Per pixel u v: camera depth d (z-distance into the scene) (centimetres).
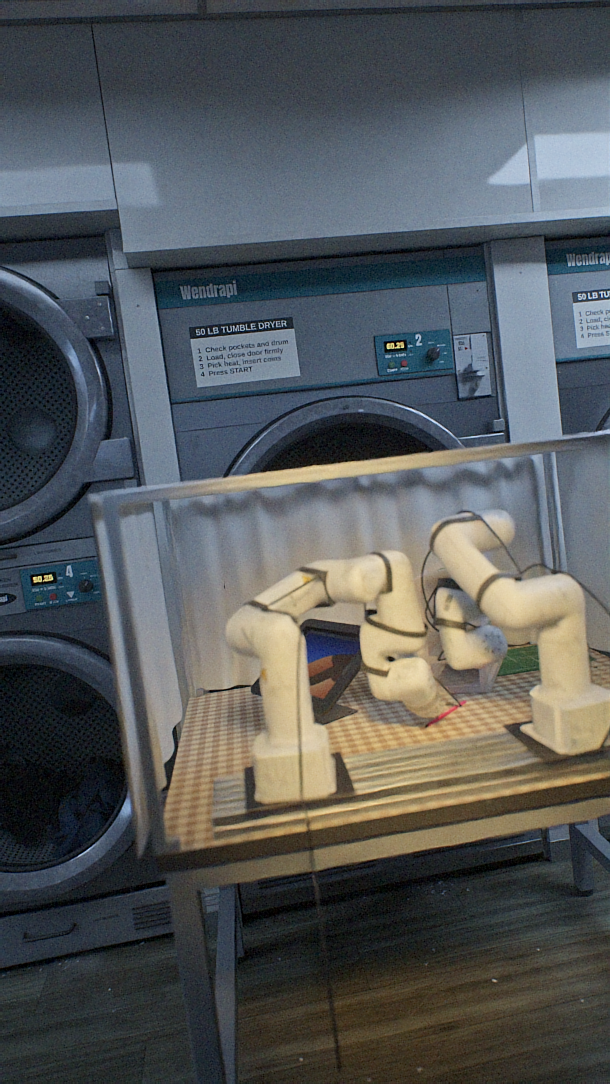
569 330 212.2
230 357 198.0
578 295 211.8
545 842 222.9
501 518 130.6
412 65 186.1
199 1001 109.9
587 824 200.2
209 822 115.1
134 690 104.3
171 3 170.8
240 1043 164.3
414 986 175.6
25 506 189.8
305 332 200.6
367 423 203.3
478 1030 159.5
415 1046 157.2
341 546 194.6
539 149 192.7
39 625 196.3
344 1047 159.4
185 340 195.9
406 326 204.8
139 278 191.5
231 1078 128.4
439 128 188.3
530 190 193.1
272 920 209.7
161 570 187.1
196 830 112.9
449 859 217.4
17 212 174.1
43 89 173.4
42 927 200.9
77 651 193.3
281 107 182.0
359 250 200.6
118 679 105.3
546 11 190.4
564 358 212.3
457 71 188.0
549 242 209.4
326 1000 174.6
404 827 110.6
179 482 196.7
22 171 173.9
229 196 181.6
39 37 172.4
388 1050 157.1
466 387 208.5
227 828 108.8
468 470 196.7
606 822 224.7
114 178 177.2
